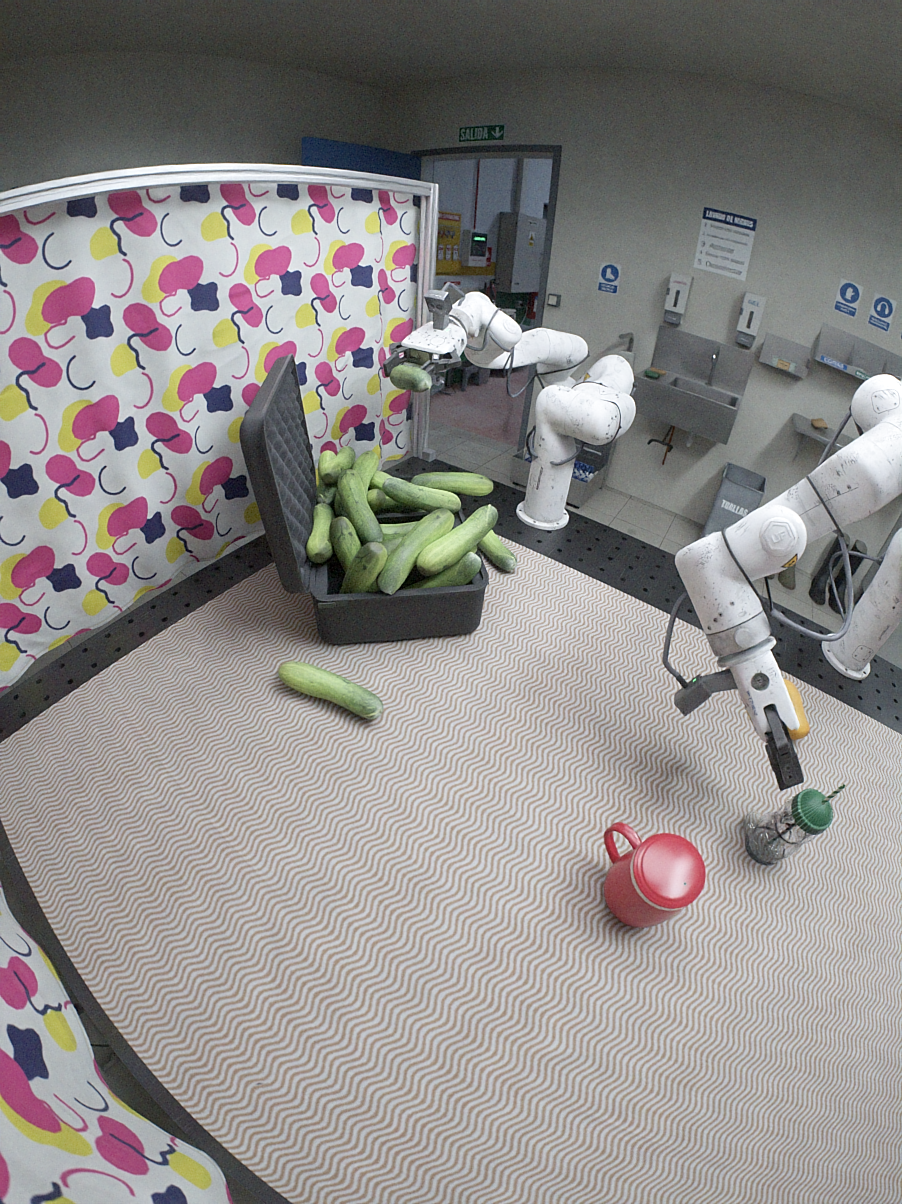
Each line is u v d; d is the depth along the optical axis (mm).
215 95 1583
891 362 1598
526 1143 251
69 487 617
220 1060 300
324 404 994
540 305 2692
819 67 790
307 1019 350
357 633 737
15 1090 133
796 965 361
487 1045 339
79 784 519
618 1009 360
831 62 709
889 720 637
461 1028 353
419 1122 272
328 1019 353
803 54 758
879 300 1483
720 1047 305
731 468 2458
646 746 627
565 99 1812
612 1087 291
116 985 336
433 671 727
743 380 2193
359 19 1234
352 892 465
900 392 372
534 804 561
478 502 1134
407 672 723
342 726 641
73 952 350
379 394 1114
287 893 457
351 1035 342
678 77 1401
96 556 704
